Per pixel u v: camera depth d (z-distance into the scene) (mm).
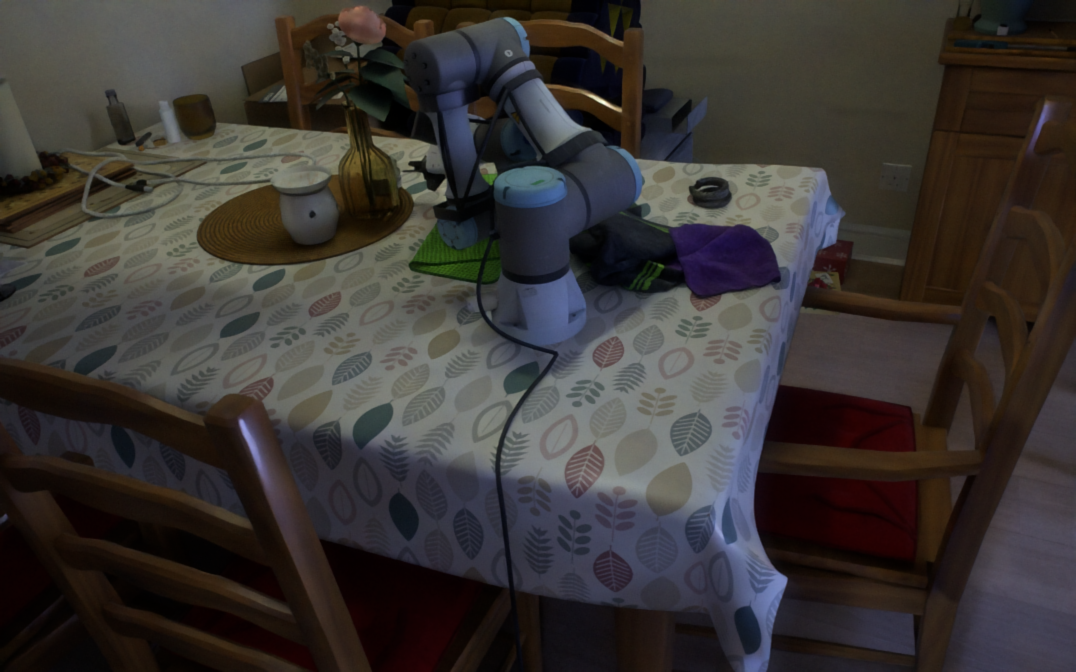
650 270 1181
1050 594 1630
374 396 990
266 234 1391
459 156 1109
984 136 2117
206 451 644
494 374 1019
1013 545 1740
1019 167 1151
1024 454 1973
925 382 2231
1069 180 2093
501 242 1036
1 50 1658
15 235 1445
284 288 1237
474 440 910
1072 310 873
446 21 1985
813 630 1589
